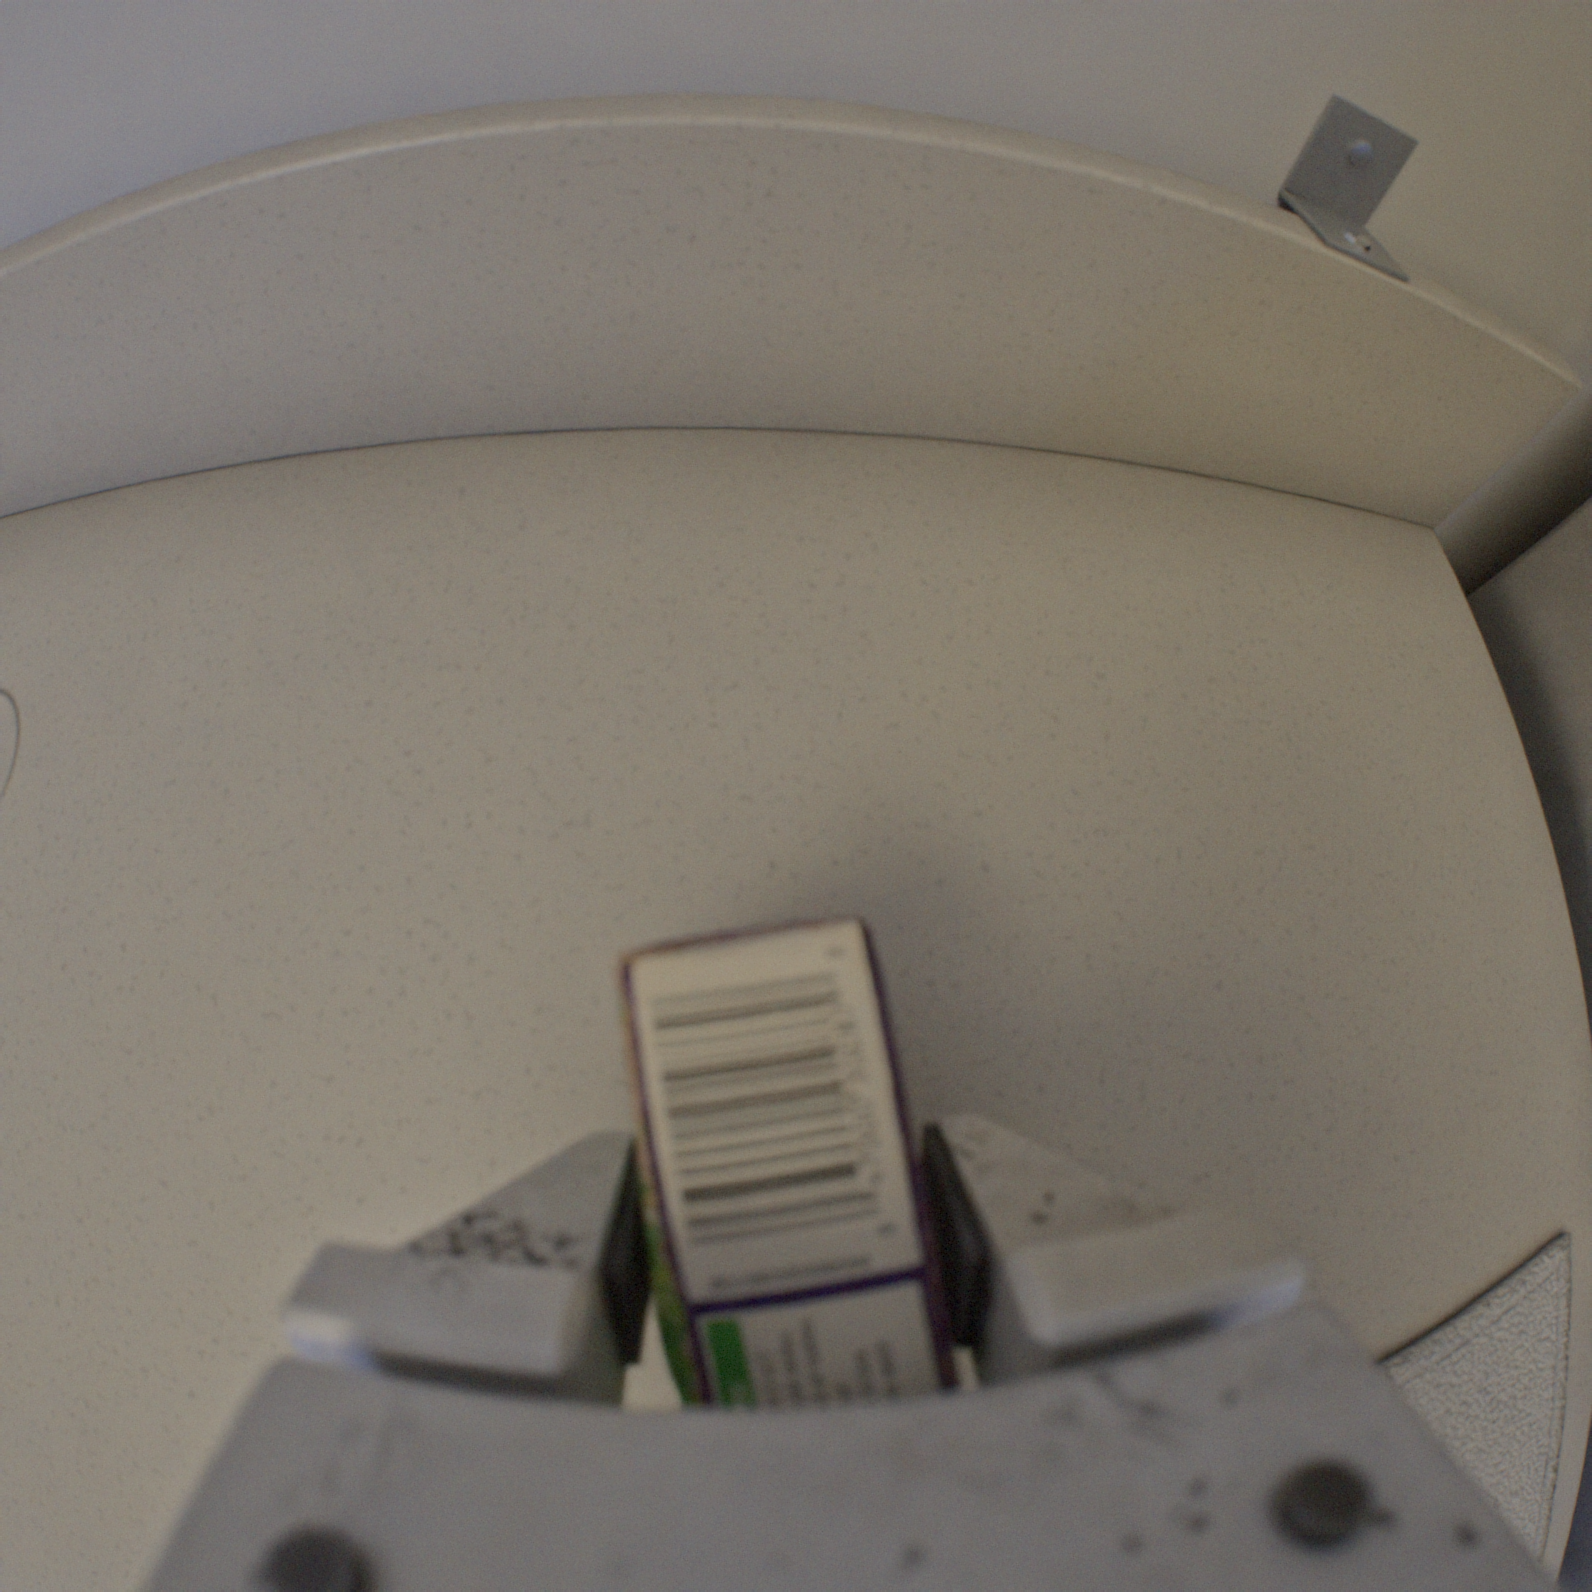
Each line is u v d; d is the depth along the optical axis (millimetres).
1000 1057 143
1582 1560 80
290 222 111
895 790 161
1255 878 165
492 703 157
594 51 111
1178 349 168
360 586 163
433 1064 128
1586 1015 163
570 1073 131
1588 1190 140
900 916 151
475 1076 128
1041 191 128
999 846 159
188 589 157
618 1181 72
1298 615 200
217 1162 111
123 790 135
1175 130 131
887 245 142
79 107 75
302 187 104
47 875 123
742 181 125
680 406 184
